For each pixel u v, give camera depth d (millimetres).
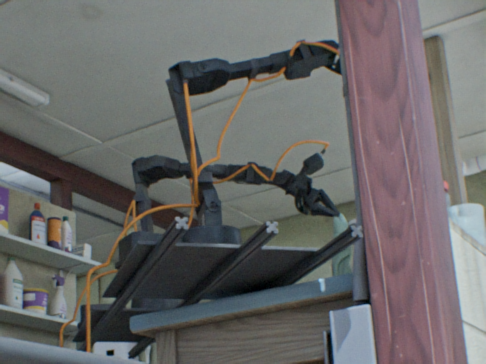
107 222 5705
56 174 4552
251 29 3442
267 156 4732
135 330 1822
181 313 1756
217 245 1439
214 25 3400
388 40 1474
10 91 3751
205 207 1618
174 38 3481
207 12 3307
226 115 4202
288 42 3554
